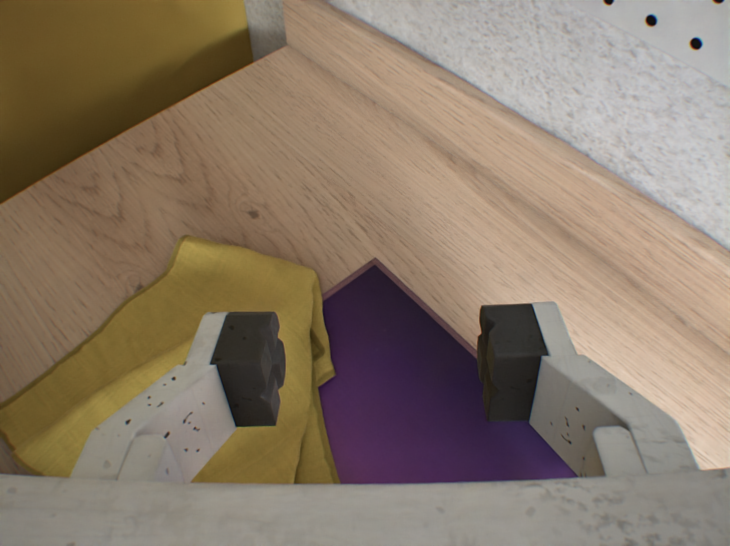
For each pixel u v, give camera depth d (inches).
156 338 13.93
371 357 13.73
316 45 19.76
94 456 3.24
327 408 12.99
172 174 17.32
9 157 19.96
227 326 4.25
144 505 2.63
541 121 15.15
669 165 12.87
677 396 13.10
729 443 12.39
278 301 13.64
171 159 17.71
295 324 13.19
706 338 13.99
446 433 12.64
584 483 2.60
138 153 17.89
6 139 19.43
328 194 16.80
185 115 18.93
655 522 2.35
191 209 16.49
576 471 3.81
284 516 2.54
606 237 14.75
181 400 3.69
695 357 13.69
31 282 15.03
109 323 14.19
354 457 12.34
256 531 2.48
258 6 22.58
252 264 14.62
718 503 2.39
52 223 16.24
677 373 13.45
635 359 13.68
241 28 23.96
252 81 19.96
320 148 17.93
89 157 17.83
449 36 15.83
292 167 17.45
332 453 12.39
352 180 17.12
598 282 15.00
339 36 18.43
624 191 13.71
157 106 23.48
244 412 4.23
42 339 14.01
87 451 3.27
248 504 2.62
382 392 13.21
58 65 19.16
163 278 15.02
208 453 4.09
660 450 3.01
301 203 16.60
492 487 2.63
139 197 16.79
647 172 13.47
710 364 13.57
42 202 16.73
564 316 14.40
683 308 14.04
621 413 3.25
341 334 14.09
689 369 13.50
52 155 21.27
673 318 14.34
